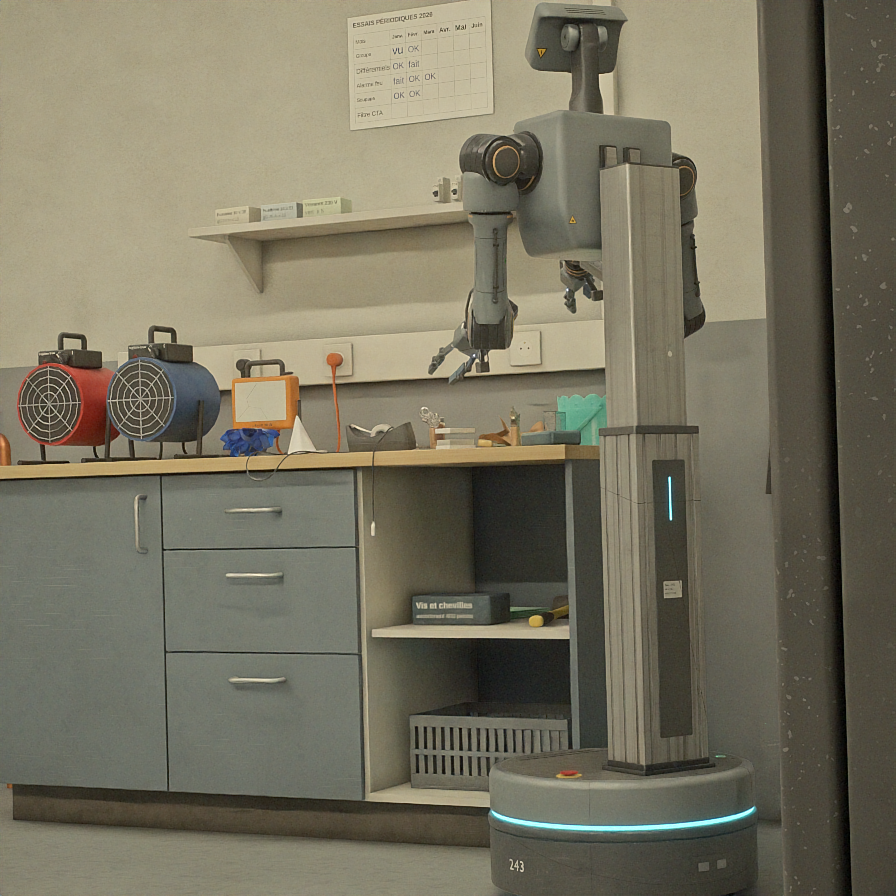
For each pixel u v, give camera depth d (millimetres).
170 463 4839
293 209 5296
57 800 5089
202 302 5566
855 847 540
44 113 5813
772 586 4834
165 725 4865
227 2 5540
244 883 4210
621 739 3865
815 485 548
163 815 4946
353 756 4634
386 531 4752
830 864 545
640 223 3869
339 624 4654
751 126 4871
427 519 4944
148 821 4965
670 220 3912
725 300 4896
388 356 5260
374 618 4684
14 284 5855
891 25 538
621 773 3838
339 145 5378
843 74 543
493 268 3967
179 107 5607
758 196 4862
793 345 551
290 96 5447
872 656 538
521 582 5114
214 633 4805
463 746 4642
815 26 551
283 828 4794
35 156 5826
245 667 4766
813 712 547
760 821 4810
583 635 4445
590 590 4490
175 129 5612
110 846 4709
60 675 5005
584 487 4480
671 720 3846
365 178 5342
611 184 3898
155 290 5636
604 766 3892
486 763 4616
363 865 4379
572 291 4656
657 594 3837
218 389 5144
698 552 3902
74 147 5765
